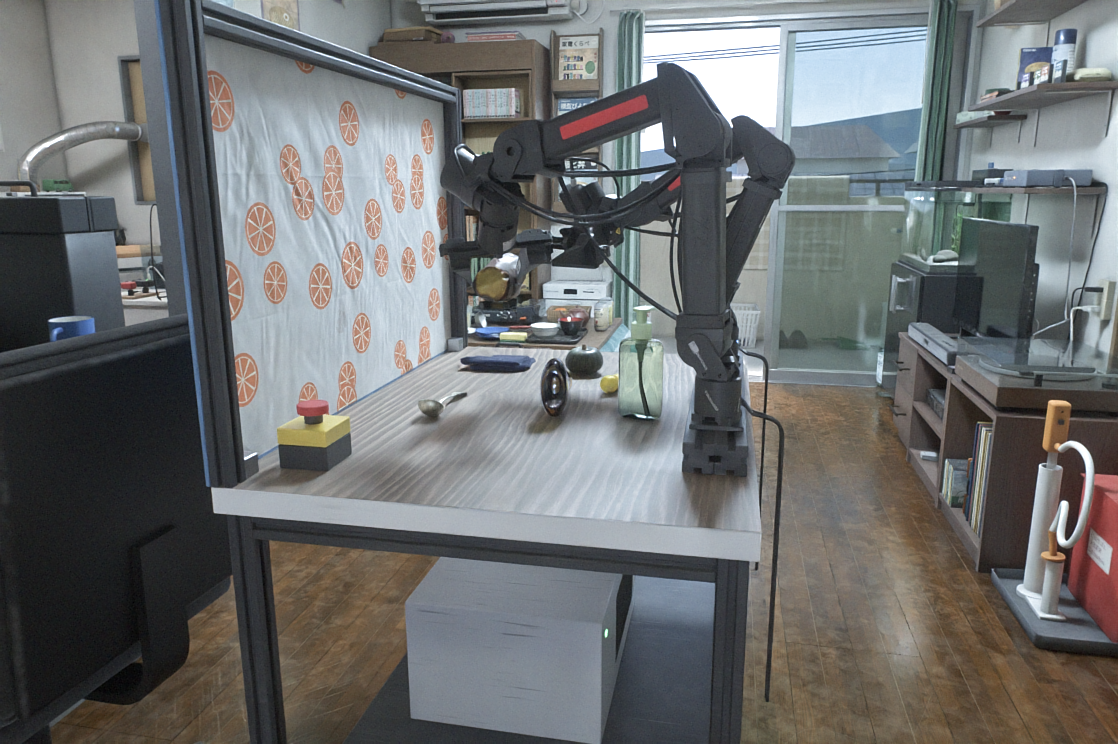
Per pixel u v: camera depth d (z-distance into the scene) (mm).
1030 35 3206
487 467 1011
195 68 849
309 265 1153
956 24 3879
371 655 1847
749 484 949
